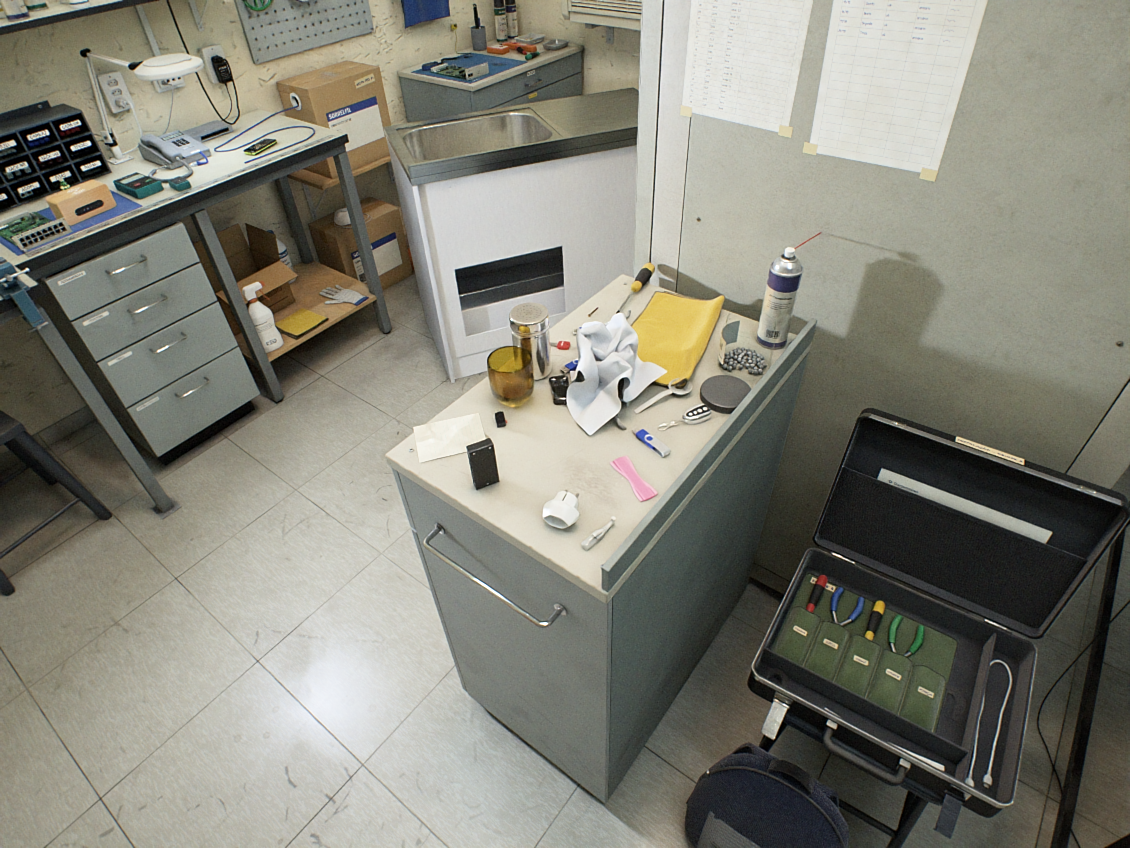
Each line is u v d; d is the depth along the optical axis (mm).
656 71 1204
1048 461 1157
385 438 2433
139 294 1990
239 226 2669
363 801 1520
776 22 1031
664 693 1478
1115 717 1593
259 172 2135
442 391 2623
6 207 1968
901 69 962
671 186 1324
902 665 1221
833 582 1382
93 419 2558
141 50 2205
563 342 1273
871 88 1001
